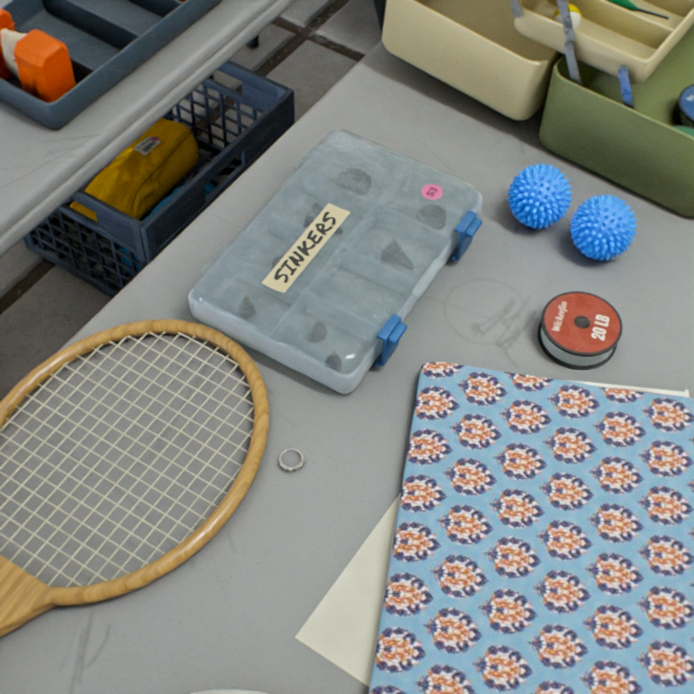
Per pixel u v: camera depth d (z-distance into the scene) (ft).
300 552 2.892
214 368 3.240
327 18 8.170
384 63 4.086
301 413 3.153
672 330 3.362
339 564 2.874
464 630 2.705
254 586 2.832
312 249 3.325
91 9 4.225
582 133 3.653
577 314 3.289
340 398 3.186
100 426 3.112
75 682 2.673
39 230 6.479
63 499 2.971
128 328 3.261
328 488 3.009
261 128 6.246
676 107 3.942
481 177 3.740
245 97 6.631
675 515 2.905
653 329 3.363
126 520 2.937
